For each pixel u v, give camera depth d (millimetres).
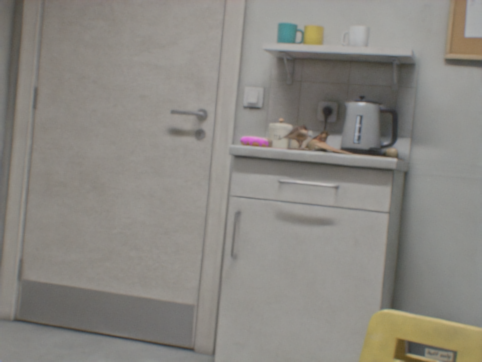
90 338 3272
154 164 3277
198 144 3217
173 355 3114
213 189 3184
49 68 3436
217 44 3195
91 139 3369
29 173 3464
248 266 2664
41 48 3449
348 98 3019
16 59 3492
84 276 3373
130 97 3314
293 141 2937
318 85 3056
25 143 3459
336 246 2571
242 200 2673
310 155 2580
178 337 3234
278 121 3105
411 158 2954
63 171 3410
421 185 2941
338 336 2566
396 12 2977
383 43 2991
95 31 3368
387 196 2521
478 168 2879
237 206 2678
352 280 2553
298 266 2610
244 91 3151
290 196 2621
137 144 3302
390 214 2554
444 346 1186
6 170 3503
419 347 2685
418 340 1209
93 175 3365
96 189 3359
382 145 2852
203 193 3208
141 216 3293
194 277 3216
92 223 3364
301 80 3078
